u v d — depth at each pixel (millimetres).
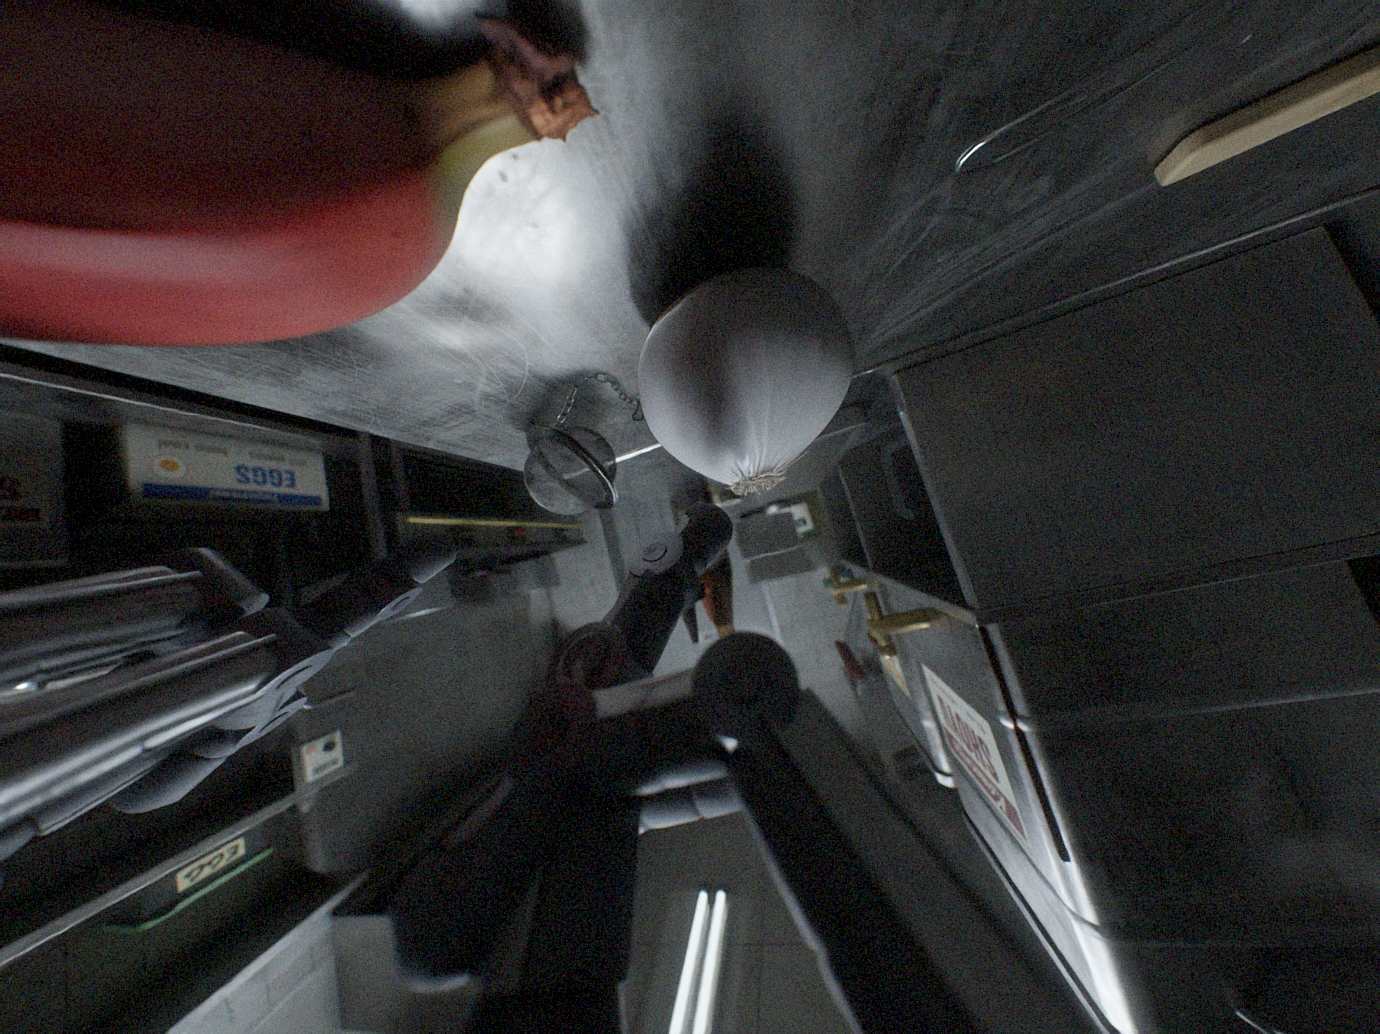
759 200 104
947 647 349
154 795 89
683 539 102
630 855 56
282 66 51
